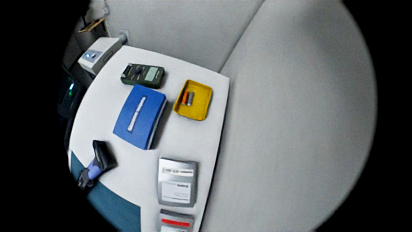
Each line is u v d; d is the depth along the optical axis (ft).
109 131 0.558
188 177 0.646
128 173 0.491
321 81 0.239
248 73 1.003
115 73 0.789
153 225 0.268
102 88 0.646
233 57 1.974
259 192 0.326
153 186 0.542
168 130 0.836
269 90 0.593
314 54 0.274
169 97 0.972
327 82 0.209
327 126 0.182
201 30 1.967
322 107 0.221
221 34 1.997
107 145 0.491
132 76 0.788
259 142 0.520
